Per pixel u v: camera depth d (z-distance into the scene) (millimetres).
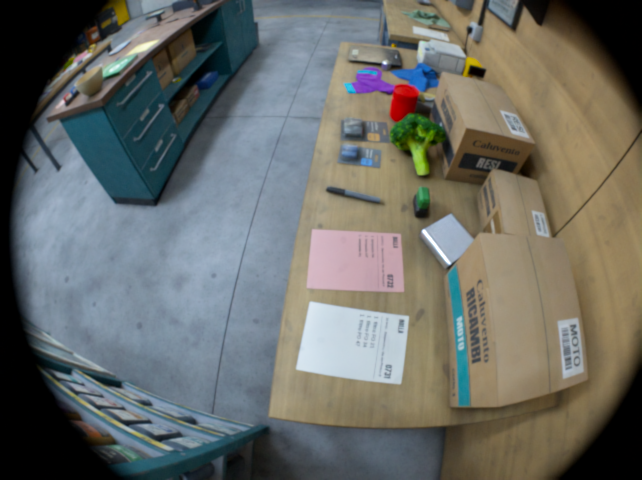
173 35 1342
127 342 1282
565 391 482
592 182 504
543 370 354
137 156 1387
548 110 673
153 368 1231
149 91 1339
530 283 435
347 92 1023
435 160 850
